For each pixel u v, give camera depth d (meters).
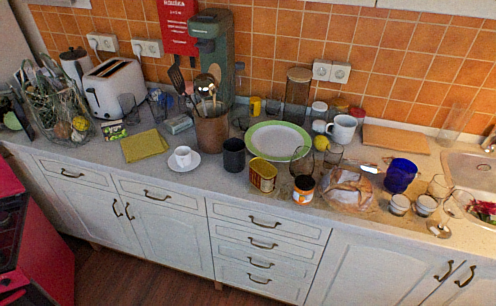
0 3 1.296
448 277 0.909
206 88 0.868
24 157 1.210
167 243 1.327
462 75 1.033
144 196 1.126
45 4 1.264
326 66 1.123
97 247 1.690
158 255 1.443
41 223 1.340
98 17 1.321
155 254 1.456
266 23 1.121
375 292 1.083
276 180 0.987
